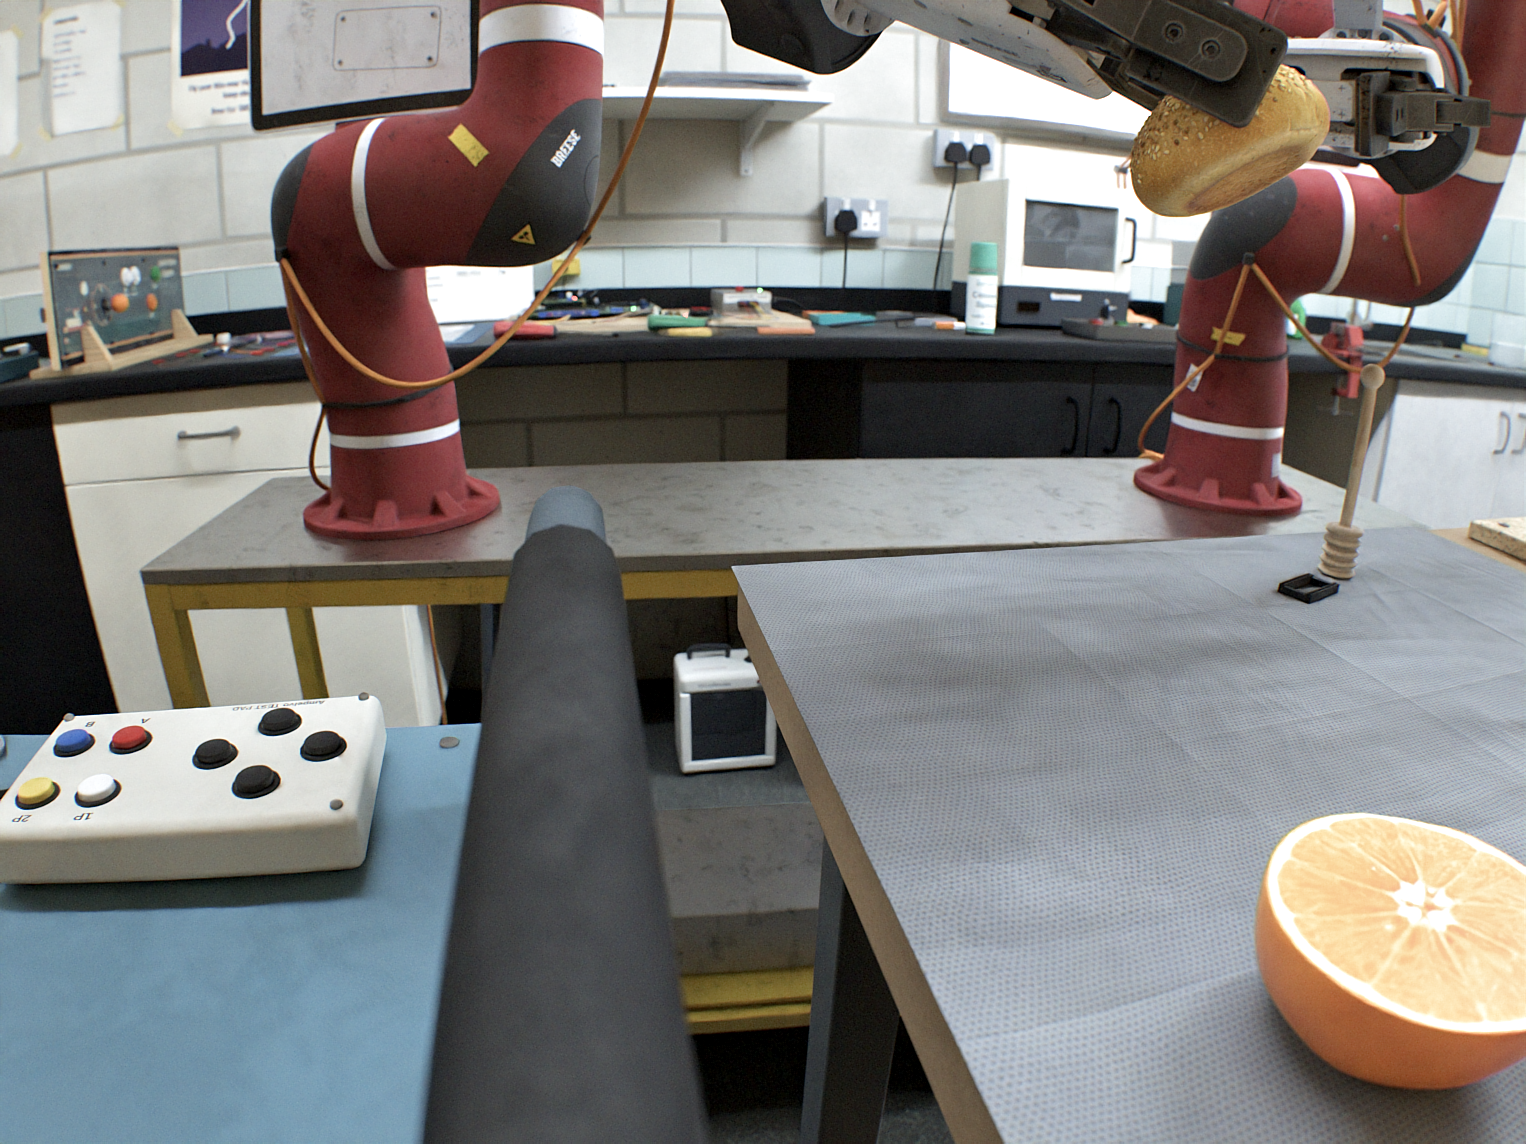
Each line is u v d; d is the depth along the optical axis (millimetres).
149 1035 188
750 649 387
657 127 1799
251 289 1752
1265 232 771
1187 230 2065
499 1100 62
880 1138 993
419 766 322
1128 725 272
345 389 788
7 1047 172
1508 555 435
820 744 267
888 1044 446
